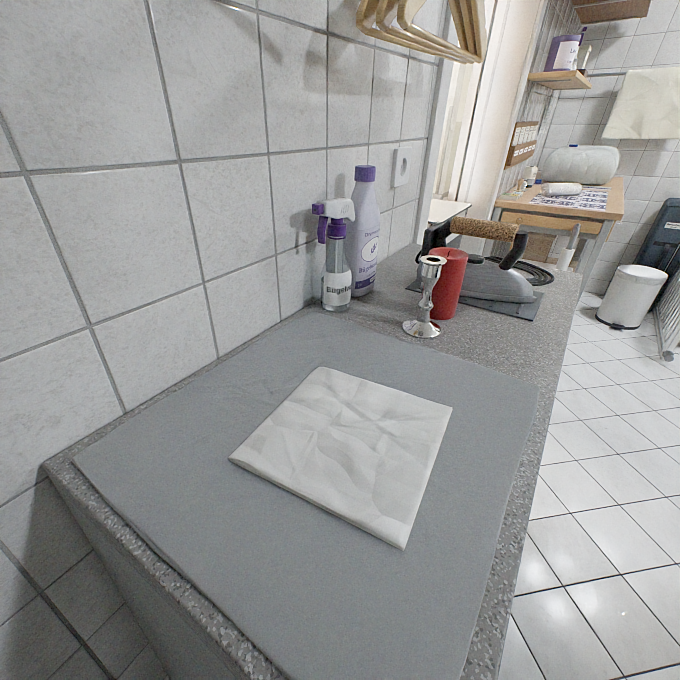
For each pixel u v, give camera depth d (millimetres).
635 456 1554
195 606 280
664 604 1093
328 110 606
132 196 388
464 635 263
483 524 333
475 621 271
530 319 677
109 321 409
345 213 623
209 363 556
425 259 578
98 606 527
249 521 331
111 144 358
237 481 366
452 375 523
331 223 629
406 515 332
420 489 355
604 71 2430
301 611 273
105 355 417
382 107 740
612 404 1830
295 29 500
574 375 2030
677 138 2311
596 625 1042
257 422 436
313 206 578
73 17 310
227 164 473
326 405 457
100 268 383
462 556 309
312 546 313
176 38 379
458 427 435
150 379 476
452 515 339
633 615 1066
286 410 446
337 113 627
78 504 364
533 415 456
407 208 1003
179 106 401
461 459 394
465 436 423
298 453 391
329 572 296
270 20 464
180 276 466
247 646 260
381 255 957
